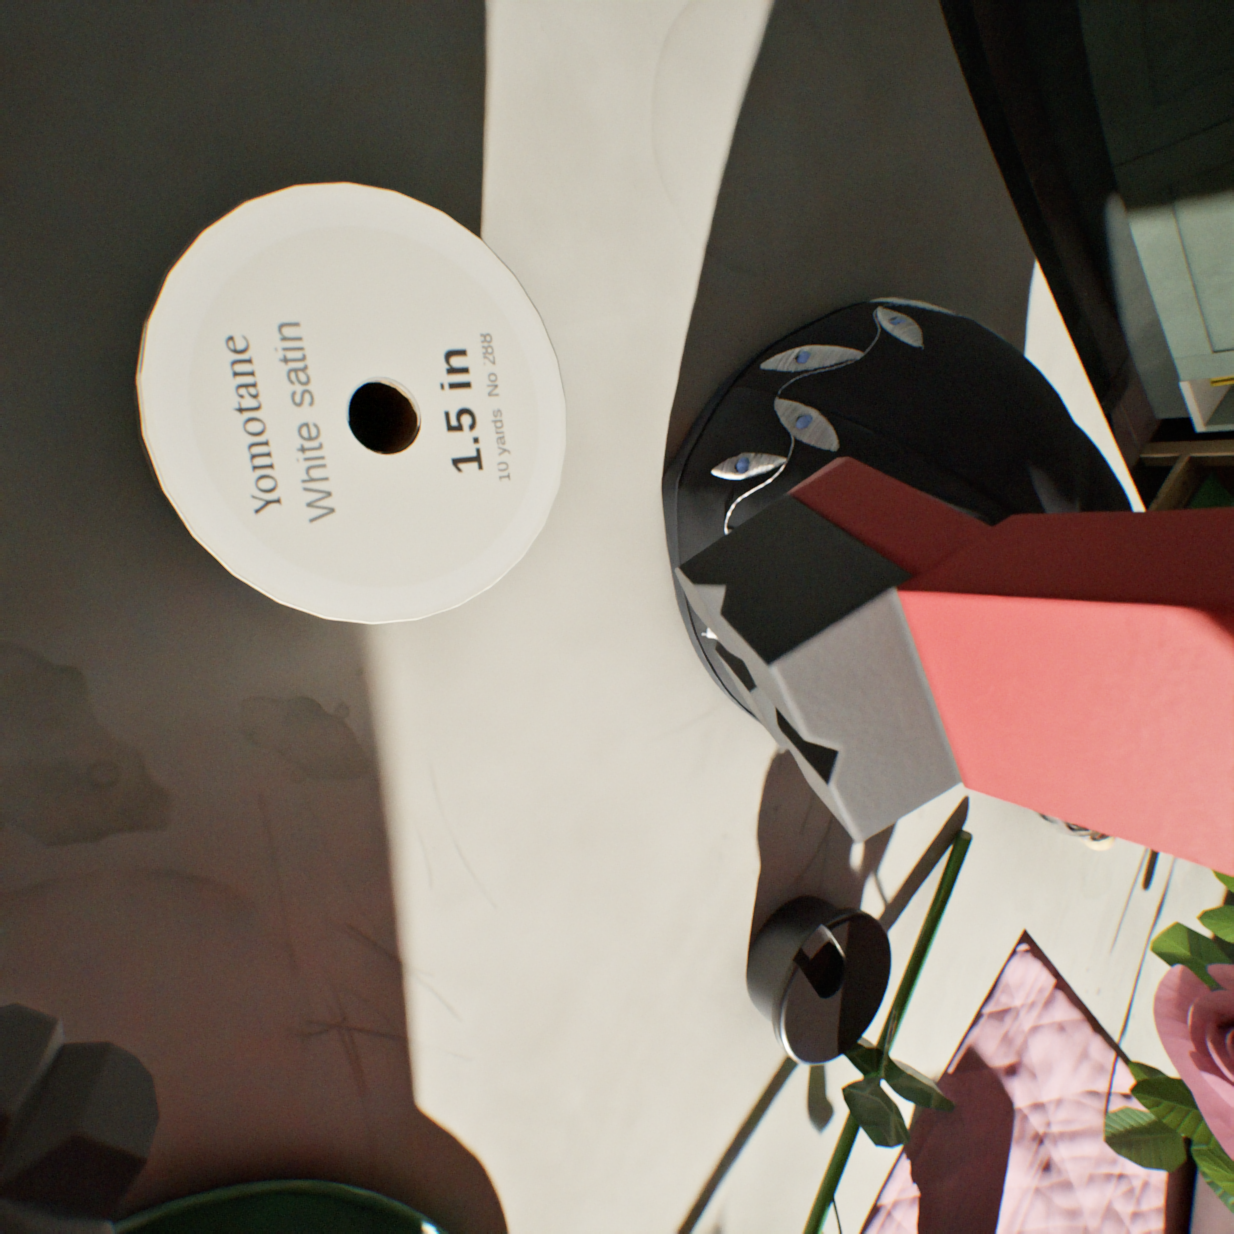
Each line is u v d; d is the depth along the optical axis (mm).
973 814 369
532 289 213
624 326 230
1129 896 468
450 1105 244
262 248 141
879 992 309
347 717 207
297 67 177
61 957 183
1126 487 389
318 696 202
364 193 148
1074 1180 480
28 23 157
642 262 229
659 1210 302
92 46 160
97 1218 60
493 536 173
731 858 291
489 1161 256
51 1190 58
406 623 211
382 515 160
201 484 142
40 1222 56
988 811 375
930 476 214
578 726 245
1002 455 217
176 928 194
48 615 170
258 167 176
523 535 177
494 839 236
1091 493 237
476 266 161
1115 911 462
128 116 164
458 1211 253
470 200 201
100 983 188
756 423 231
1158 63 1455
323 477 153
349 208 147
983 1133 422
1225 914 484
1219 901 533
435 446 163
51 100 158
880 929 302
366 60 184
